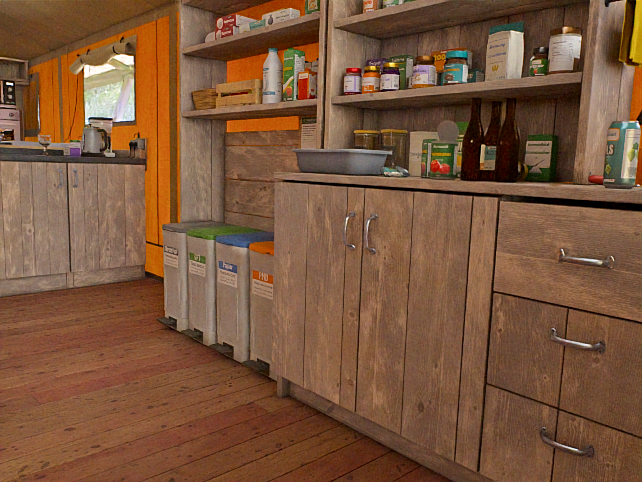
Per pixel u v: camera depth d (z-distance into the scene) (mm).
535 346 1333
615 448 1211
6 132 6069
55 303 3461
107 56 4402
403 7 1865
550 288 1295
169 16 3768
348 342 1819
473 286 1451
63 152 4272
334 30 2127
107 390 2194
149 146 4146
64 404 2058
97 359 2527
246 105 2615
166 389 2222
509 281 1372
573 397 1272
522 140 1876
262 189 3005
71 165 3739
